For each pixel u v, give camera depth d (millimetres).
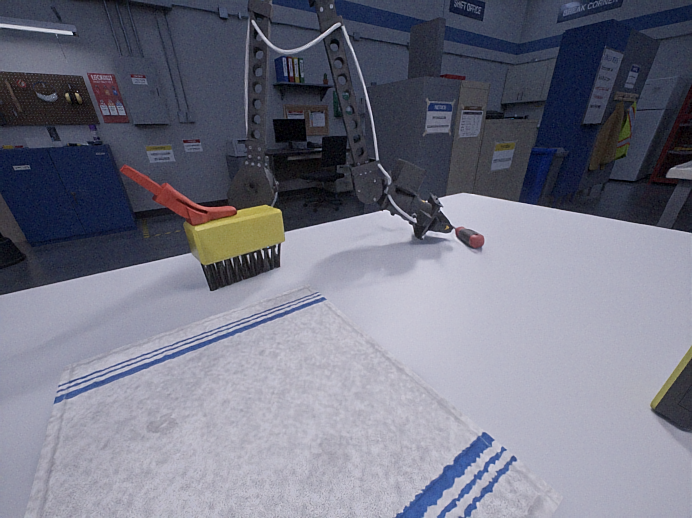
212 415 281
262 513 208
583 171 3922
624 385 305
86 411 288
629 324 396
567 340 370
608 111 3676
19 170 2656
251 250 499
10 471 240
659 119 4793
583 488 220
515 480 224
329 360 344
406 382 312
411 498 215
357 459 241
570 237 702
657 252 611
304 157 3991
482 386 308
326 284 516
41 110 2947
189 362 346
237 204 603
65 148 2774
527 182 3460
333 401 292
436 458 240
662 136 5251
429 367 333
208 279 485
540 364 334
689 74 4877
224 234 456
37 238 2890
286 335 387
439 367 333
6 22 2440
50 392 312
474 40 5943
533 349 356
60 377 331
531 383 310
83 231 3074
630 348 354
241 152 3698
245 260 526
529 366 332
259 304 458
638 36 3387
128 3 3007
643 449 245
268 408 286
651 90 4777
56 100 2981
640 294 464
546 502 210
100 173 2983
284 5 3836
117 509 212
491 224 806
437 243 684
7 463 245
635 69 3674
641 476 226
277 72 4020
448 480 225
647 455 240
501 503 210
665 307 430
